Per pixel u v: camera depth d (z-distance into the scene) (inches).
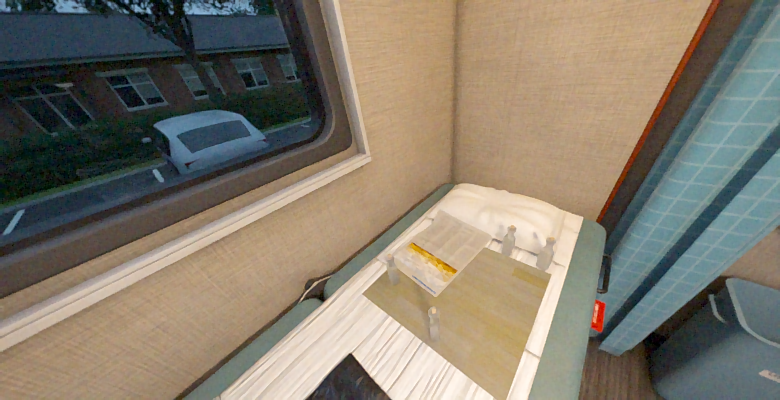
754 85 17.91
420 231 31.86
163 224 15.87
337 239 29.52
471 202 31.41
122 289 15.56
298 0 18.32
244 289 22.12
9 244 12.42
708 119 20.45
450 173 48.92
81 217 14.08
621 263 30.79
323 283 27.58
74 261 13.38
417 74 31.33
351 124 25.62
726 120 19.58
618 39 25.19
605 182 32.82
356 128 25.40
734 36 22.28
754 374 27.80
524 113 34.81
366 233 33.64
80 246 13.38
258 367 19.52
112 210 14.85
